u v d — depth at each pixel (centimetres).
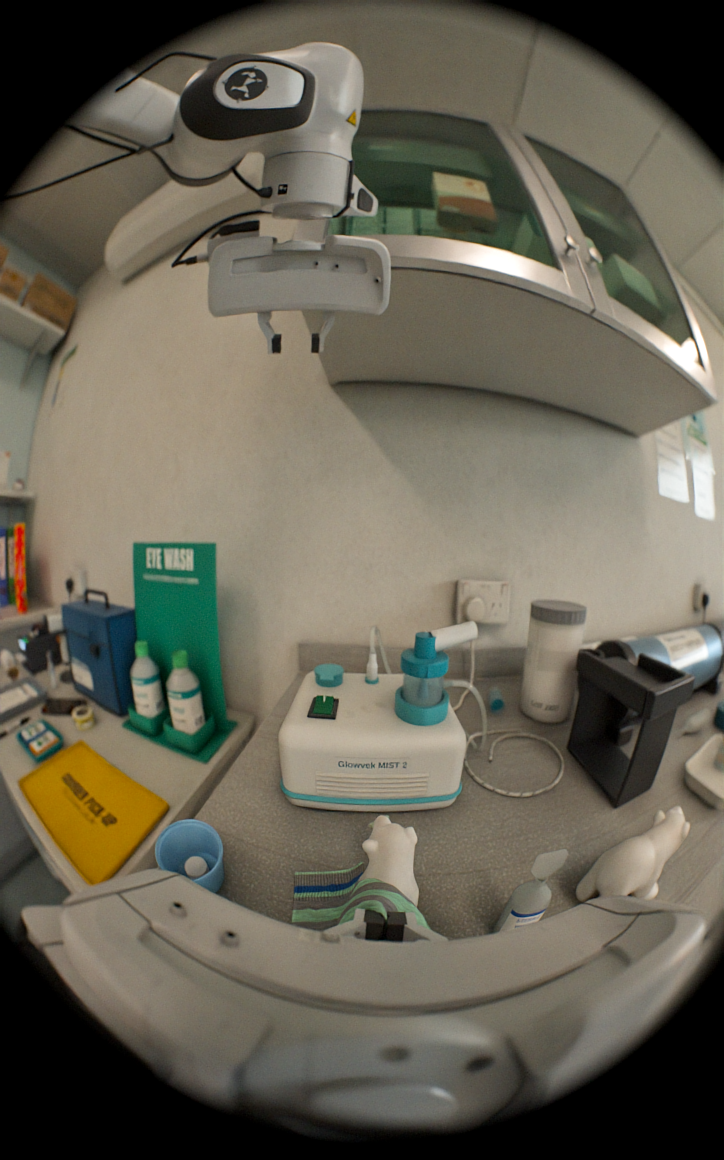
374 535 58.5
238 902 12.4
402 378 54.3
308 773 22.8
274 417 58.4
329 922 12.4
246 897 13.1
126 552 62.1
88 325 60.5
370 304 23.9
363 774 23.0
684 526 53.4
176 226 46.5
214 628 50.1
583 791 22.1
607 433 54.4
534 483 56.3
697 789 11.6
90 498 62.5
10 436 46.9
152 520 61.1
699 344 21.3
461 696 49.1
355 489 58.3
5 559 44.7
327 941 5.3
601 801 19.6
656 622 55.5
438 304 32.6
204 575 49.7
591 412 51.2
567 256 23.3
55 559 65.1
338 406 57.7
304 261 19.6
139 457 60.7
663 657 27.5
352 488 58.3
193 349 58.6
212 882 12.2
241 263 18.1
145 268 58.1
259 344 57.8
